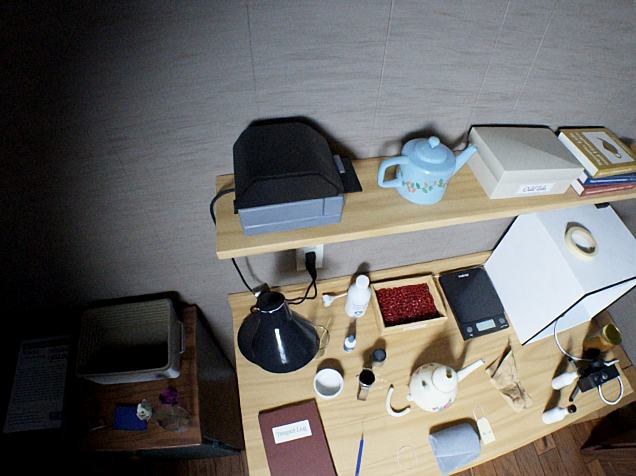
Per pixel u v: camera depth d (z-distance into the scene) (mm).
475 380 868
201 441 733
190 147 551
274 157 453
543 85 567
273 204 476
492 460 1339
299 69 481
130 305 827
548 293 800
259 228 508
